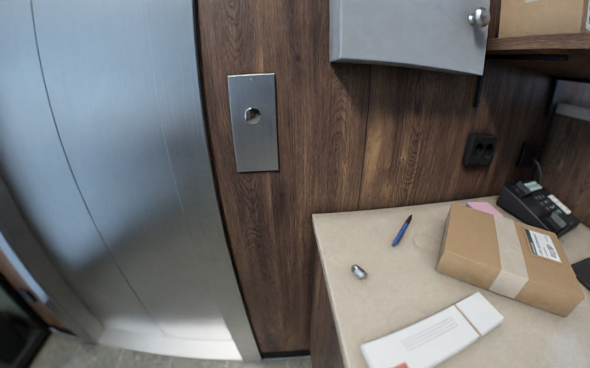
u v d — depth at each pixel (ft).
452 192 1.781
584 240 1.073
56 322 2.482
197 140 1.378
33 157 1.613
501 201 1.613
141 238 2.130
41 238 2.063
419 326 0.788
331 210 1.742
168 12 1.028
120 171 1.788
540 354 0.554
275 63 1.262
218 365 2.782
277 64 1.265
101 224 2.022
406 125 1.487
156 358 2.734
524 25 0.843
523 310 0.764
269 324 2.421
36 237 2.052
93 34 1.269
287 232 1.802
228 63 1.237
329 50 1.234
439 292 0.979
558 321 0.648
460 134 1.544
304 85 1.332
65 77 1.367
